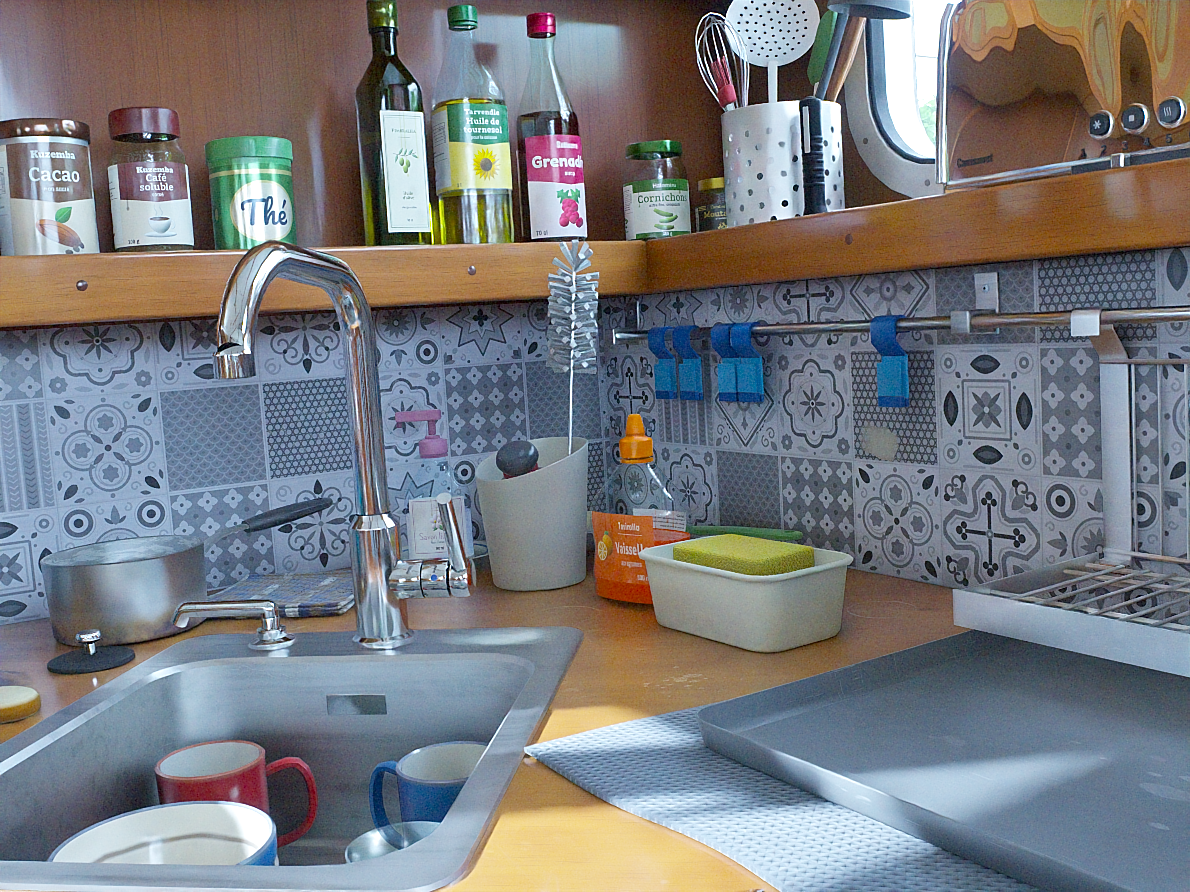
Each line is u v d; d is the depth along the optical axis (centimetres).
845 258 108.1
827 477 118.8
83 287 102.5
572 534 116.5
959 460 104.4
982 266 100.0
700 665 87.9
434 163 131.7
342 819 95.9
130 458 120.6
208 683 96.4
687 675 85.7
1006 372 99.1
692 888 53.4
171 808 77.4
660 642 94.9
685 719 75.3
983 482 102.4
